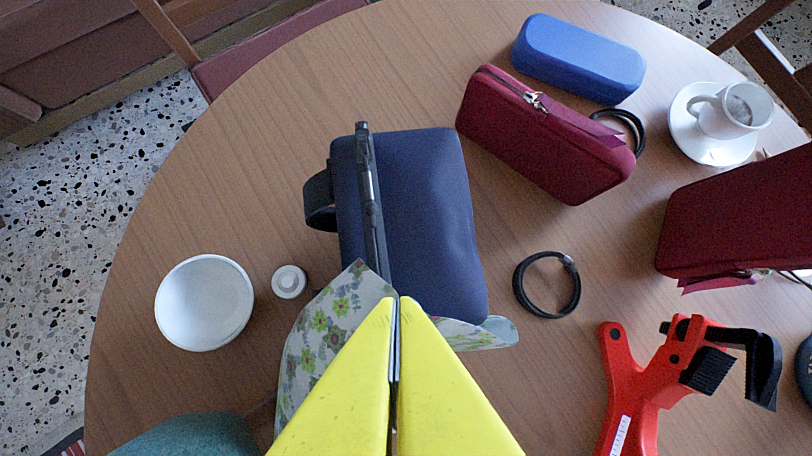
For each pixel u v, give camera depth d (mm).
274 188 401
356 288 174
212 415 252
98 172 1139
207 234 388
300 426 96
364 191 197
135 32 972
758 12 676
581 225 415
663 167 436
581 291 387
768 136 452
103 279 1081
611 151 310
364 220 202
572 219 416
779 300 413
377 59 439
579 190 368
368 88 431
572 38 414
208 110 414
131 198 1130
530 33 412
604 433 366
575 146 317
